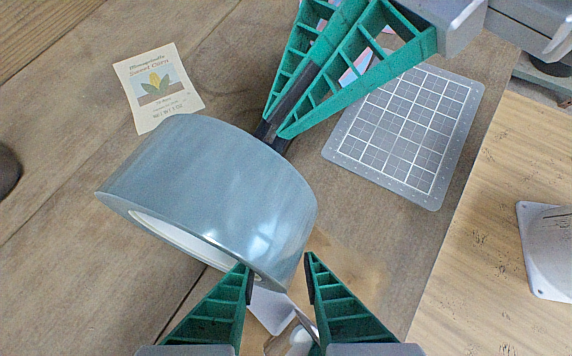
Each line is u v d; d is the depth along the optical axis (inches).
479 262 12.47
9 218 9.37
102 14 13.09
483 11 2.59
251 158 3.88
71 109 11.05
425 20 2.73
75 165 10.09
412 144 10.03
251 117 10.78
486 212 13.34
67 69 11.84
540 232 11.99
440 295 11.98
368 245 8.82
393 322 7.97
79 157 10.22
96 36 12.56
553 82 48.71
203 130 3.94
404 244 8.81
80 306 8.30
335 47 3.88
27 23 11.25
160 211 3.21
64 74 11.74
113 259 8.80
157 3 13.34
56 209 9.48
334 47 3.86
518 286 12.07
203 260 6.76
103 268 8.70
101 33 12.63
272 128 9.80
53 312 8.26
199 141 3.82
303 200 4.44
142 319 8.13
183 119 4.19
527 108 15.55
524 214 13.07
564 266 10.92
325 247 8.69
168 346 2.85
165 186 3.39
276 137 9.40
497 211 13.35
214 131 3.93
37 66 11.92
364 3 3.51
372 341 3.06
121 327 8.06
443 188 9.37
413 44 2.83
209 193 3.45
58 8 11.91
